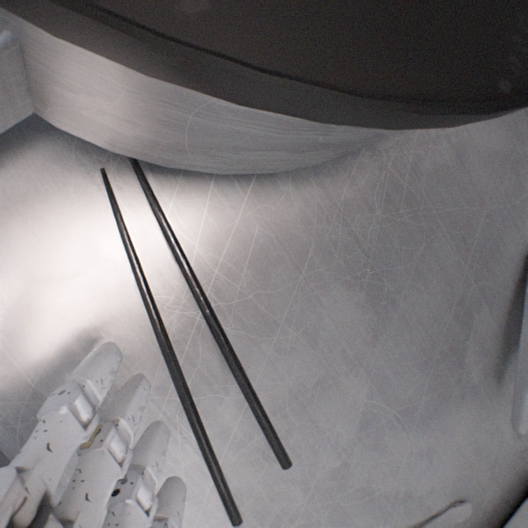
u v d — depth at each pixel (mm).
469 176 356
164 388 272
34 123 248
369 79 128
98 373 158
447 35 139
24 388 244
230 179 287
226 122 171
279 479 296
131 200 267
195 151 211
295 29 120
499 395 366
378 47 129
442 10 139
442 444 344
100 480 135
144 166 269
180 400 269
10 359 242
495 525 367
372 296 322
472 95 142
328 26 123
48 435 124
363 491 318
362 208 320
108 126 198
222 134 185
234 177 288
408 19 133
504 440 369
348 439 314
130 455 156
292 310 300
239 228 289
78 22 101
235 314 287
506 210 371
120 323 264
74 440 132
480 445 359
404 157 333
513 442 373
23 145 246
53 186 252
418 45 134
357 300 317
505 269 369
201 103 155
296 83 114
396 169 331
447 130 349
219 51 112
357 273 318
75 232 256
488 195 363
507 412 370
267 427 285
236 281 288
